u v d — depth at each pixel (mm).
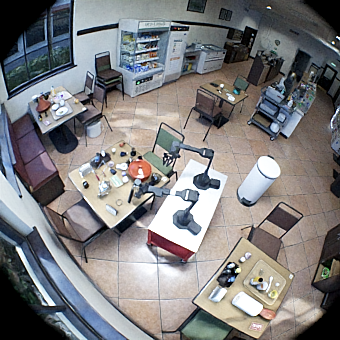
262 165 2198
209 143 3329
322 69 8902
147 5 2914
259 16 6696
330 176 3501
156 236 1914
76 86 3163
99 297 1271
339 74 8051
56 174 1948
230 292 1194
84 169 1611
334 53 5367
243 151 3365
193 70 5218
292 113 3272
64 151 2630
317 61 6397
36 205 1708
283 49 7370
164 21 2925
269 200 2744
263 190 2353
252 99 4958
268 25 6991
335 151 4325
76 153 2682
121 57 3424
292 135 4182
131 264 1850
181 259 1945
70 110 2235
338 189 2986
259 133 3865
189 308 1610
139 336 1007
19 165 1499
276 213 1735
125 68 3612
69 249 1771
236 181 2878
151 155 2295
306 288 1795
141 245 2021
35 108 2085
